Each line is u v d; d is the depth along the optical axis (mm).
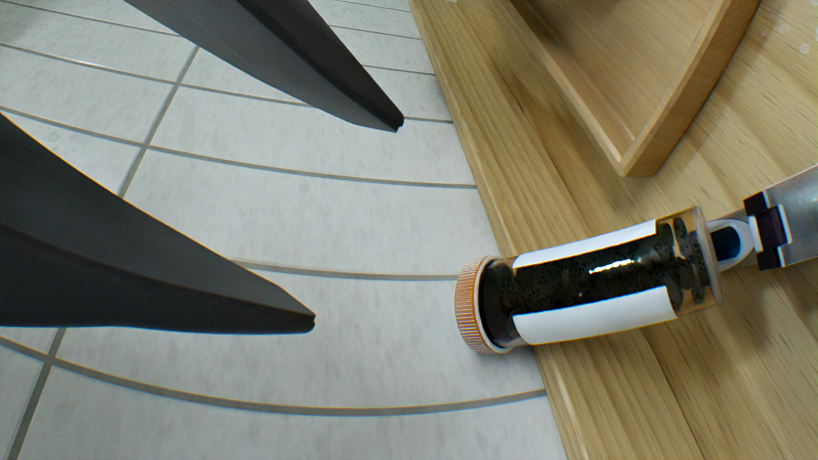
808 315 74
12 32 290
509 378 138
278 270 178
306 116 292
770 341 83
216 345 136
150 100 267
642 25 199
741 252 99
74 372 105
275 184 228
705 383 99
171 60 316
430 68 388
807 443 51
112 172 204
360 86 58
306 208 217
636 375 122
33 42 287
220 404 113
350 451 105
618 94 209
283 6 51
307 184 234
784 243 75
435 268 193
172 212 193
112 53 304
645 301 103
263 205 212
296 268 181
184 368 123
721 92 145
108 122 237
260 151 250
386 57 392
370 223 215
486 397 129
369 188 240
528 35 288
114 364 114
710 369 101
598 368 128
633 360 129
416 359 145
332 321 158
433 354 148
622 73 209
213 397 115
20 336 108
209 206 203
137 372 115
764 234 84
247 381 124
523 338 130
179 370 121
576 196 230
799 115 104
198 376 121
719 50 139
